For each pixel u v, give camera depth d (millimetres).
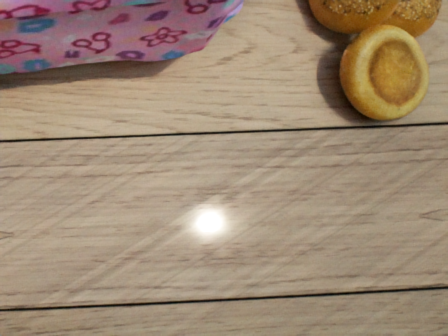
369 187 500
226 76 520
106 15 389
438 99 517
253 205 496
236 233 491
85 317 475
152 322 474
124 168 502
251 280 482
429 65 524
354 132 510
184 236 490
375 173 503
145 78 519
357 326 475
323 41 528
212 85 518
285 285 482
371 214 495
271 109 514
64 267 483
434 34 531
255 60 524
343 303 479
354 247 489
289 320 475
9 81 517
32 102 513
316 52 526
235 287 481
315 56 525
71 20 390
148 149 506
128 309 476
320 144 508
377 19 488
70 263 484
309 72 522
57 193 497
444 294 481
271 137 509
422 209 496
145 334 472
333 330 474
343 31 507
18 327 473
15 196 496
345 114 513
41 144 506
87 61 462
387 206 496
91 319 475
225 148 506
